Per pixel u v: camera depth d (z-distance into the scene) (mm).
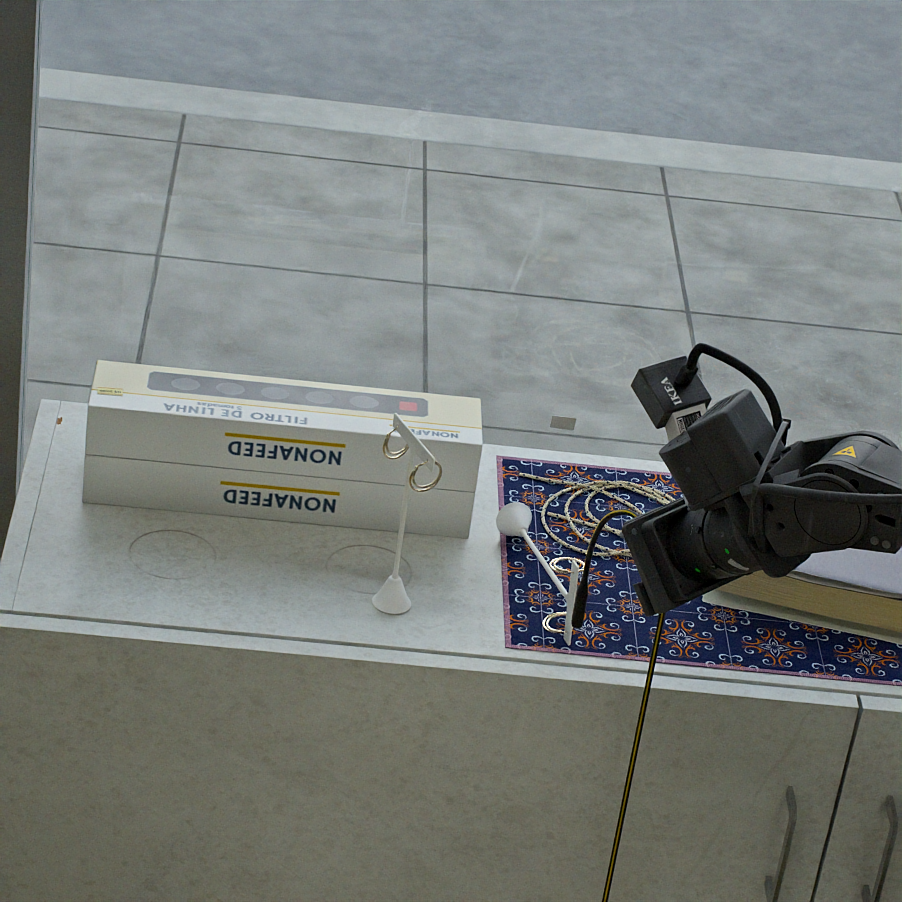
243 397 2203
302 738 2111
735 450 1799
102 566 2134
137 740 2111
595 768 2130
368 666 2075
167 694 2087
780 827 2164
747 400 1822
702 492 1825
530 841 2170
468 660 2089
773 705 2099
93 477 2196
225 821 2155
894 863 2185
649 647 2131
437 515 2222
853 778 2138
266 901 2201
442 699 2092
